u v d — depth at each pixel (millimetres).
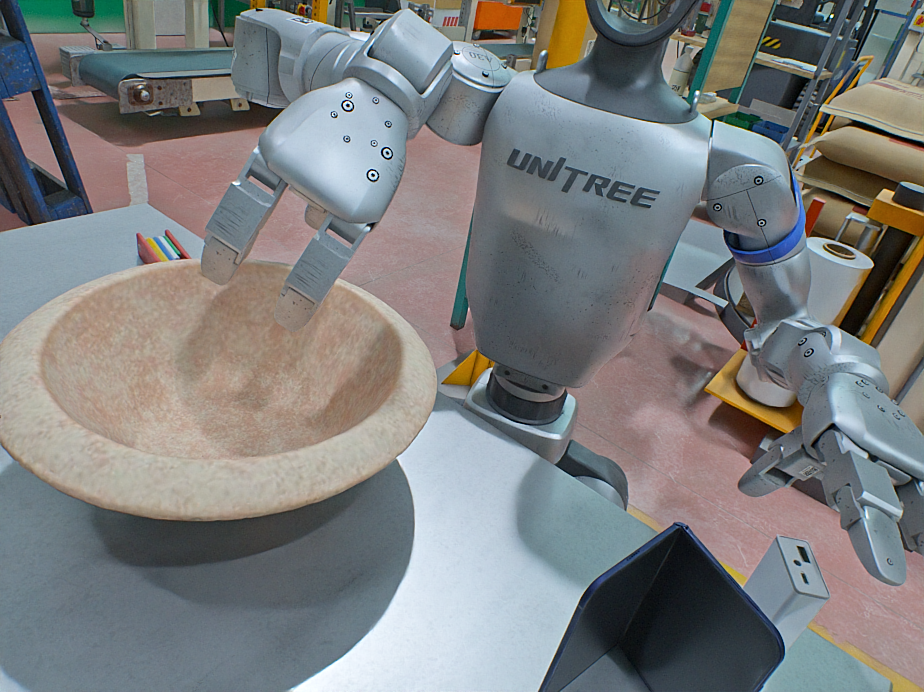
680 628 395
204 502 358
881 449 395
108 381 488
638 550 364
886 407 434
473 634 438
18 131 3132
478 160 4044
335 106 405
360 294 560
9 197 2435
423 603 450
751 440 2147
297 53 490
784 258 609
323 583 449
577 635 367
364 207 403
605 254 607
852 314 2037
